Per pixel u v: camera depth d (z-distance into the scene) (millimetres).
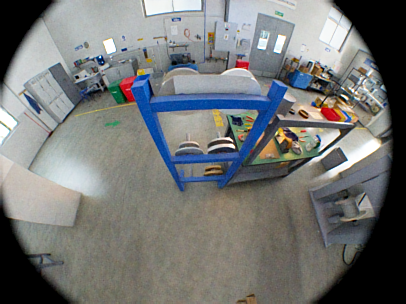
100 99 3363
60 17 1400
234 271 910
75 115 2948
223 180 1270
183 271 944
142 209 1403
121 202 1445
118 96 2797
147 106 408
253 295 675
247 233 1176
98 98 3440
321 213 1104
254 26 2496
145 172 1738
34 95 1714
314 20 1757
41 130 2175
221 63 3701
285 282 701
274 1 1709
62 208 1035
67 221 1052
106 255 977
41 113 2080
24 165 1564
